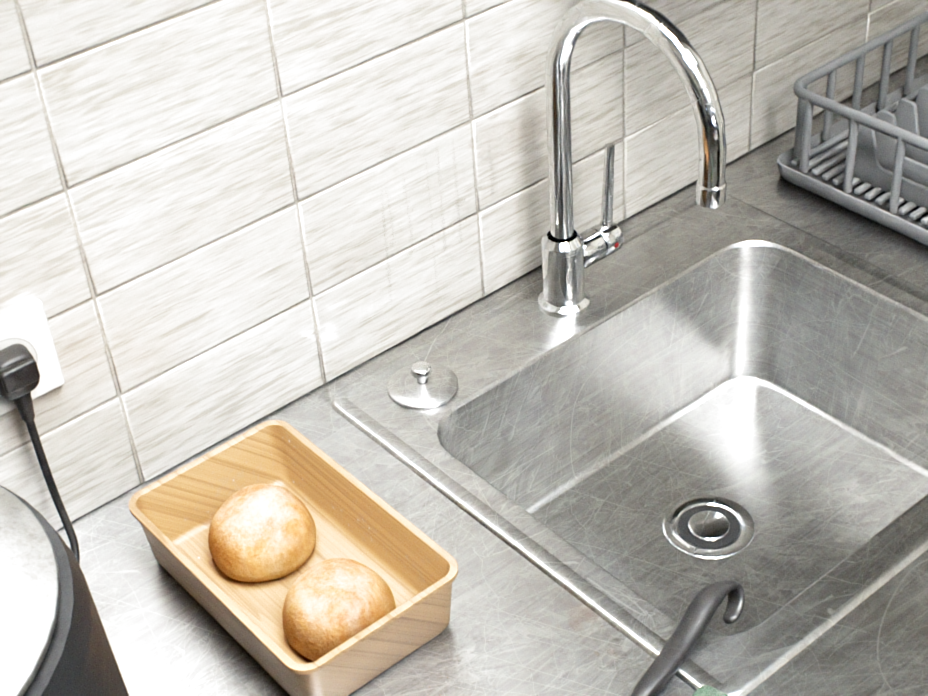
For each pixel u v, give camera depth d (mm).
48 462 1278
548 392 1495
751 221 1632
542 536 1271
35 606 835
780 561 1466
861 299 1532
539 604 1214
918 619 1175
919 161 1668
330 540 1283
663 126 1625
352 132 1338
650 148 1627
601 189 1603
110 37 1139
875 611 1185
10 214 1151
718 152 1252
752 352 1672
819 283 1569
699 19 1585
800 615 1183
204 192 1260
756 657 1153
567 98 1387
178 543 1291
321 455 1277
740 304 1640
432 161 1420
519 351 1476
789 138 1771
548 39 1449
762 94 1717
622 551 1491
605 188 1496
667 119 1624
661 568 1469
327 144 1325
